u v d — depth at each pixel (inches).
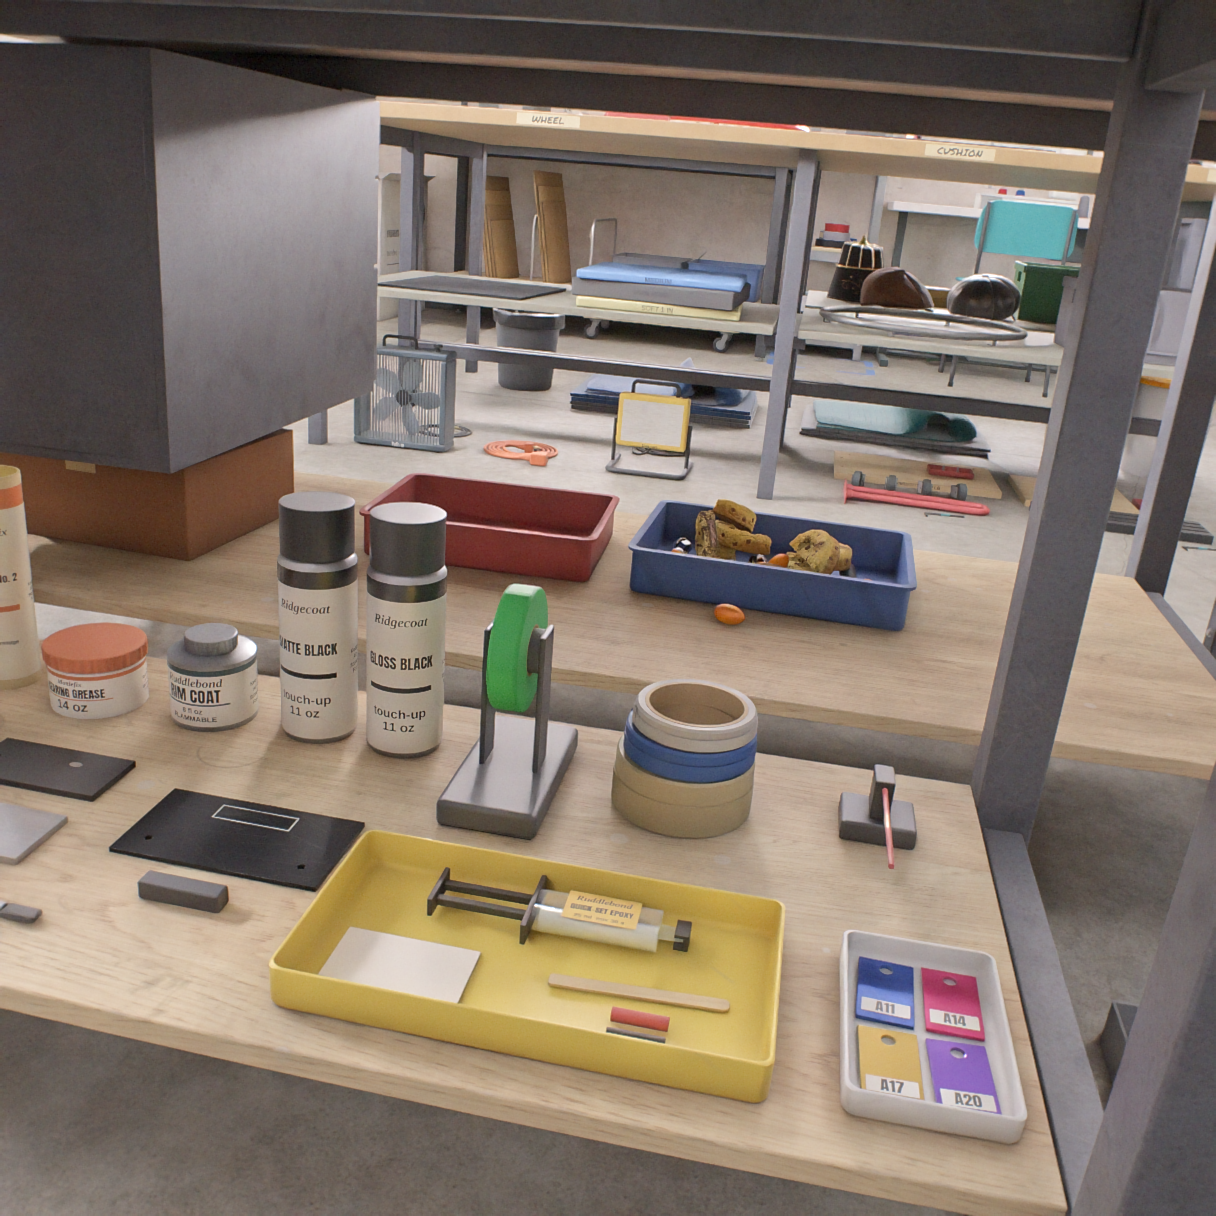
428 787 36.02
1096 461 33.13
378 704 37.11
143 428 47.64
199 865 30.77
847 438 141.36
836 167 136.01
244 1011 25.79
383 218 210.64
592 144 129.53
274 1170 32.19
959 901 32.26
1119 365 32.13
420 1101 24.49
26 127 44.18
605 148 138.77
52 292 46.35
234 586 51.53
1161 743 43.35
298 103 54.60
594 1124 23.77
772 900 29.64
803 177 99.55
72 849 31.19
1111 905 48.35
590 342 210.80
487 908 29.31
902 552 59.12
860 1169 22.89
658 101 61.17
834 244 211.17
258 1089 35.03
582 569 55.35
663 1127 23.55
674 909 30.28
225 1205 30.92
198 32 40.36
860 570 60.71
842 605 52.70
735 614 51.33
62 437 48.53
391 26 39.07
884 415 149.46
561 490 63.05
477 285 118.70
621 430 116.38
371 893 30.28
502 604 33.40
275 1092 34.97
